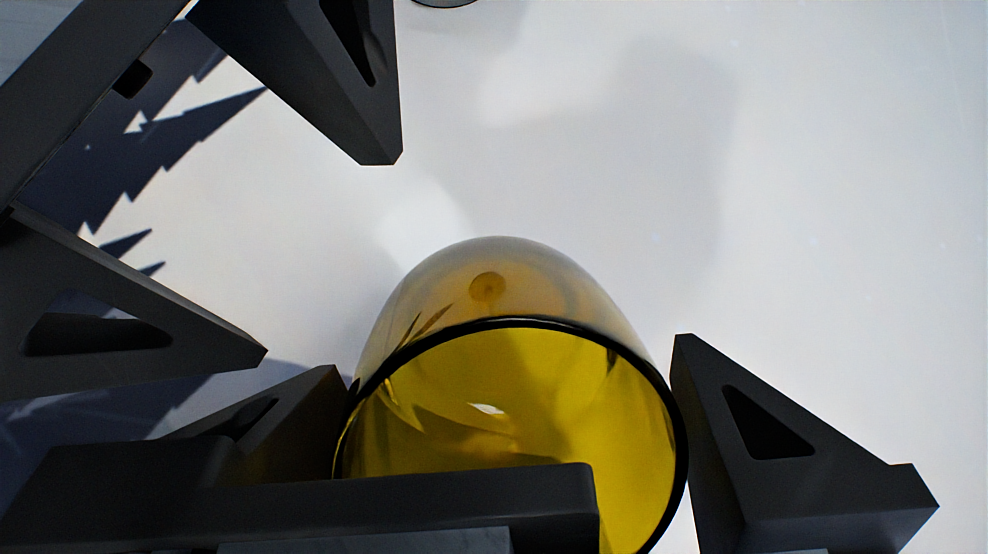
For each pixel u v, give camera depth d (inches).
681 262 11.38
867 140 12.40
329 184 11.11
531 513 2.68
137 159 10.89
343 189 11.11
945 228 12.08
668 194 11.69
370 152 4.58
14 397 3.09
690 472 4.77
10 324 3.02
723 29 12.73
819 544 3.72
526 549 2.93
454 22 12.17
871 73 12.82
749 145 12.11
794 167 12.09
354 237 10.92
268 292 10.54
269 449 3.73
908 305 11.60
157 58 11.40
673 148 11.94
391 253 10.91
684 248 11.45
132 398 9.91
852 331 11.36
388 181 11.23
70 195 10.62
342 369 10.34
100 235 10.50
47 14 2.29
